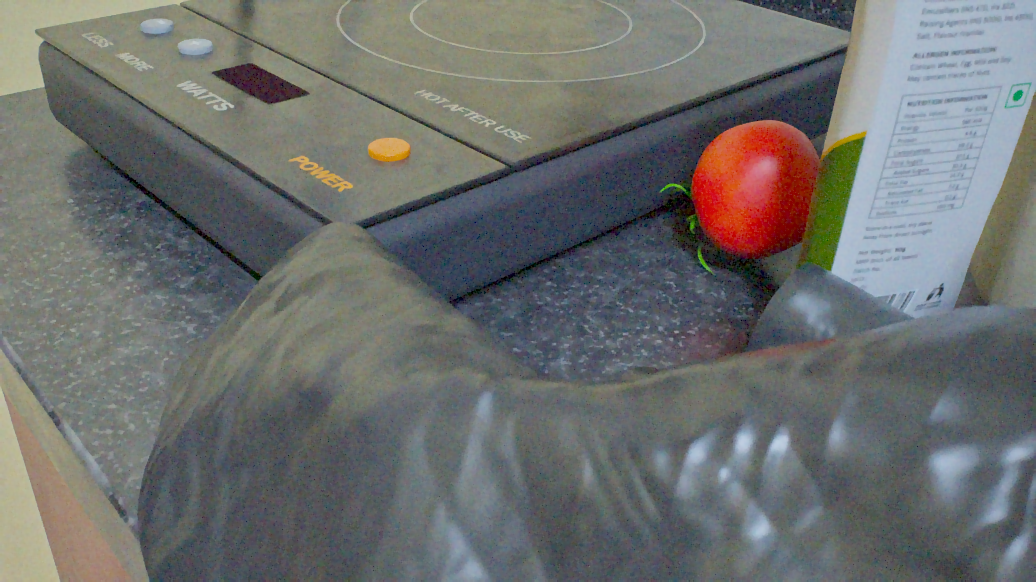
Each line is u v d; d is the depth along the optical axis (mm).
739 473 189
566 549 205
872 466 179
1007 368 180
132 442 336
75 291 415
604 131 421
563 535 205
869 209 330
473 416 215
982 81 312
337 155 392
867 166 320
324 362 257
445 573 214
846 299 321
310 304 298
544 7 574
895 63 302
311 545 242
